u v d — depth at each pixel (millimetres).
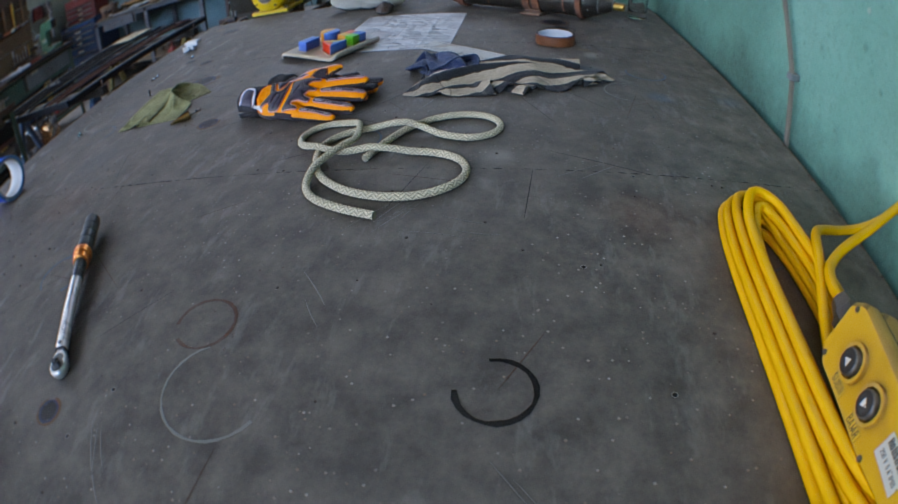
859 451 301
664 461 374
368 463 377
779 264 549
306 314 496
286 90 860
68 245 604
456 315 494
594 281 528
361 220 614
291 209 637
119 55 2455
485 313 496
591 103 884
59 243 610
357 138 748
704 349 457
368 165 716
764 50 887
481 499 356
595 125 811
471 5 1569
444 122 819
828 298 457
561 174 689
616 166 708
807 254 506
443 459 381
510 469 374
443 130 796
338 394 425
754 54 937
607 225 601
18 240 628
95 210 674
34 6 3819
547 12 1471
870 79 554
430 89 926
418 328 482
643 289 519
